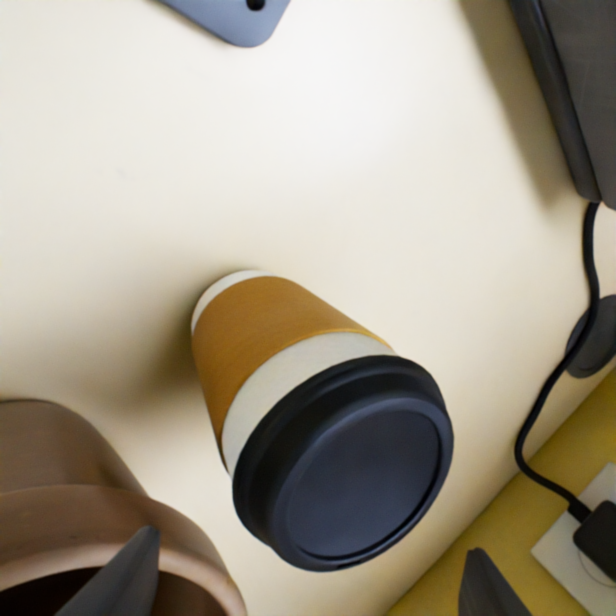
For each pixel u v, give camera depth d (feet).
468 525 1.307
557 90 0.811
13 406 0.576
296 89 0.647
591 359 1.309
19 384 0.598
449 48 0.742
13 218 0.531
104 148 0.553
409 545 1.196
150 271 0.636
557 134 0.902
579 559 1.133
